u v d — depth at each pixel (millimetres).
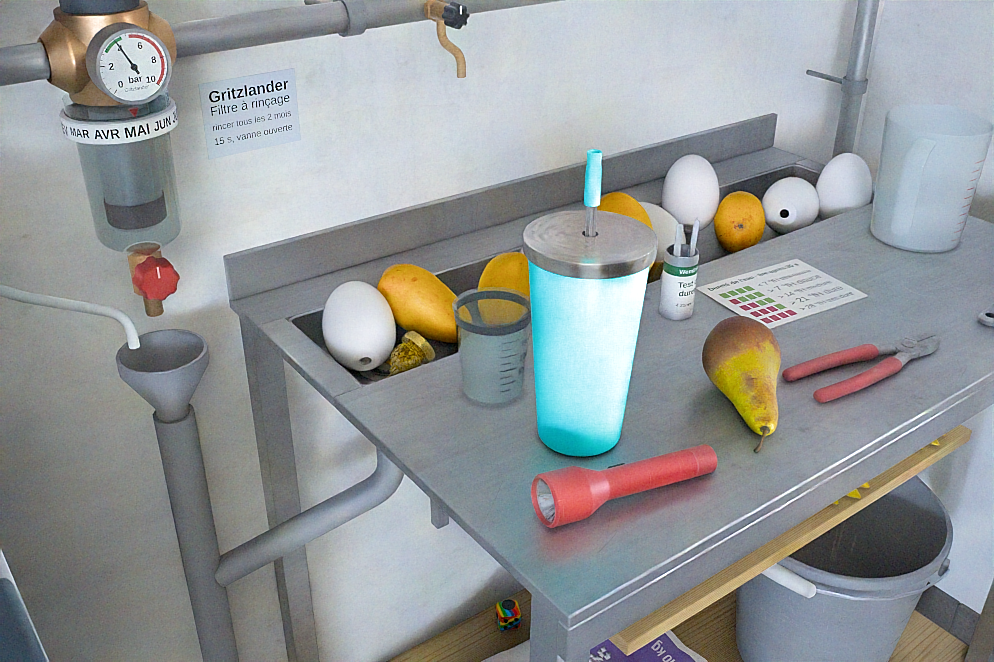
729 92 1386
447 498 753
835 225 1217
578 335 734
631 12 1217
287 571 1185
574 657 671
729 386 840
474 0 958
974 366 926
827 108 1541
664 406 865
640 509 743
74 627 1089
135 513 1078
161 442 955
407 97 1073
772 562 1091
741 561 1076
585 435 785
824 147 1578
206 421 1086
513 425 838
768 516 758
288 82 981
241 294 1034
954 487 1671
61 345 950
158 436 954
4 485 972
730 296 1045
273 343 962
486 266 1066
